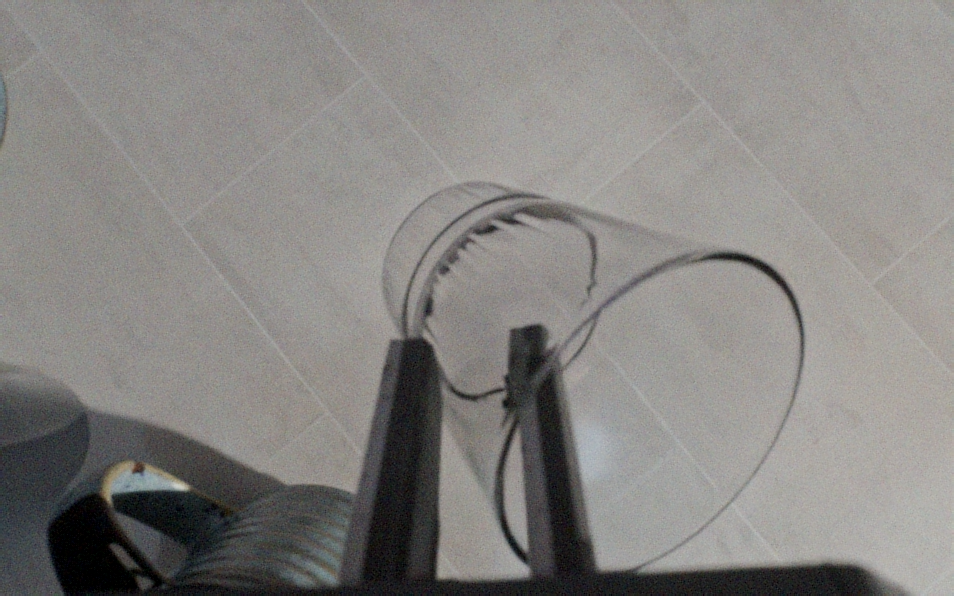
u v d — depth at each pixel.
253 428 0.264
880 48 0.273
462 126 0.274
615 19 0.277
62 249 0.274
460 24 0.279
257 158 0.275
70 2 0.284
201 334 0.269
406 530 0.085
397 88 0.277
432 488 0.109
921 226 0.265
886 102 0.270
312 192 0.273
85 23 0.283
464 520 0.259
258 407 0.265
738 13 0.276
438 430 0.123
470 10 0.279
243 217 0.273
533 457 0.093
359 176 0.273
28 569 0.261
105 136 0.278
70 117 0.279
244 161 0.275
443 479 0.260
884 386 0.259
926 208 0.266
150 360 0.268
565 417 0.101
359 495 0.090
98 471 0.184
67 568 0.166
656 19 0.277
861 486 0.256
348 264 0.270
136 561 0.166
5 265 0.274
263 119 0.277
